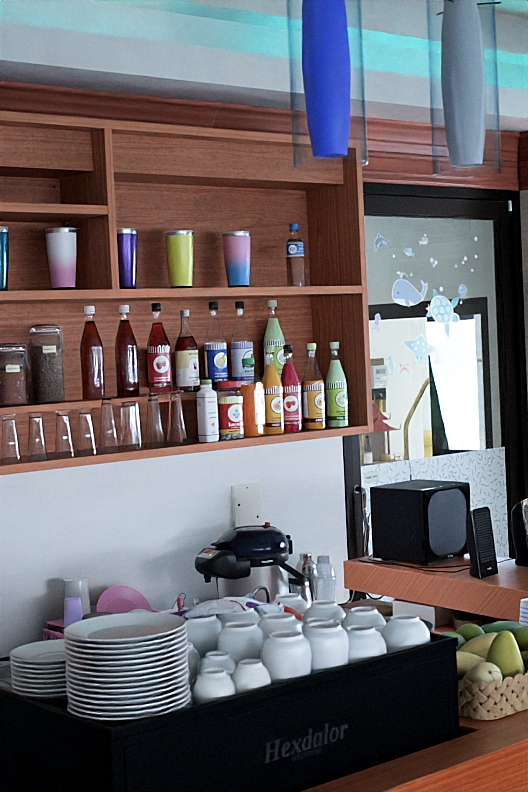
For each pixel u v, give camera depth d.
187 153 4.268
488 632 2.710
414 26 4.759
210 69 4.164
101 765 1.939
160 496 4.461
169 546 4.486
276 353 4.649
